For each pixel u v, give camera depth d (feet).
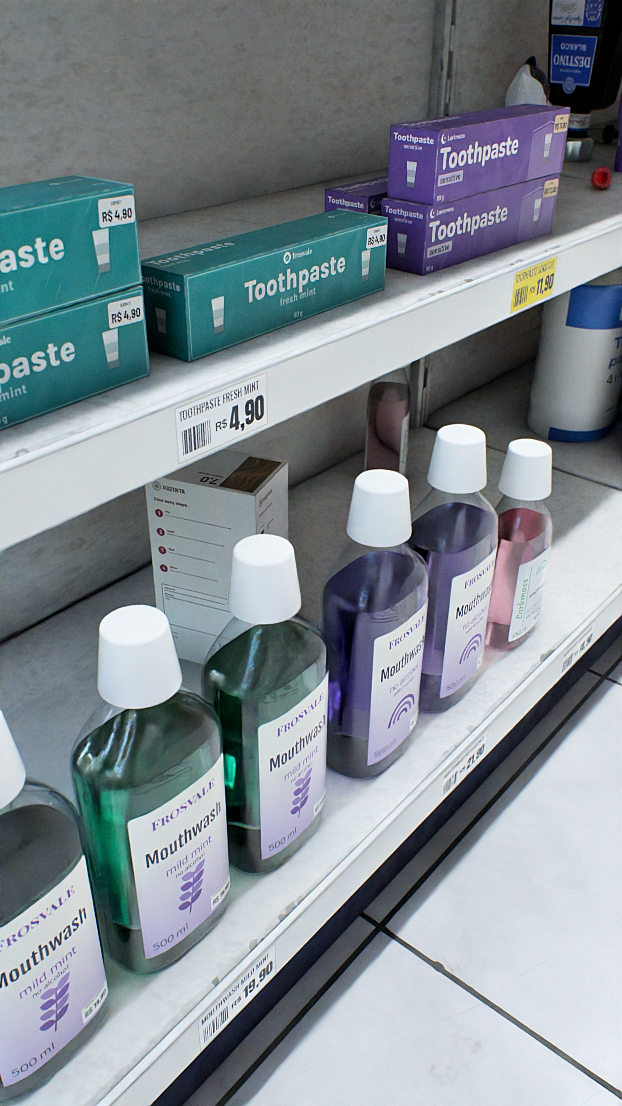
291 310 1.731
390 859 2.467
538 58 3.738
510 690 2.467
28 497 1.272
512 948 2.362
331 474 3.532
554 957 2.342
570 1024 2.191
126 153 2.386
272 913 1.870
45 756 2.239
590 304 3.492
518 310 2.197
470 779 2.741
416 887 2.518
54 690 2.447
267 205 2.667
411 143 1.945
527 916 2.443
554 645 2.635
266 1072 2.088
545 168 2.274
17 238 1.239
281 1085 2.063
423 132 1.917
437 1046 2.143
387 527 1.893
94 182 1.372
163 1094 1.933
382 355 1.820
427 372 3.832
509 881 2.538
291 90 2.755
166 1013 1.687
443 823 2.692
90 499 1.361
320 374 1.686
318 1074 2.085
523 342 4.511
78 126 2.253
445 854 2.614
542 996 2.251
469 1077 2.083
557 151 2.290
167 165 2.499
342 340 1.702
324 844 2.020
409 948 2.359
